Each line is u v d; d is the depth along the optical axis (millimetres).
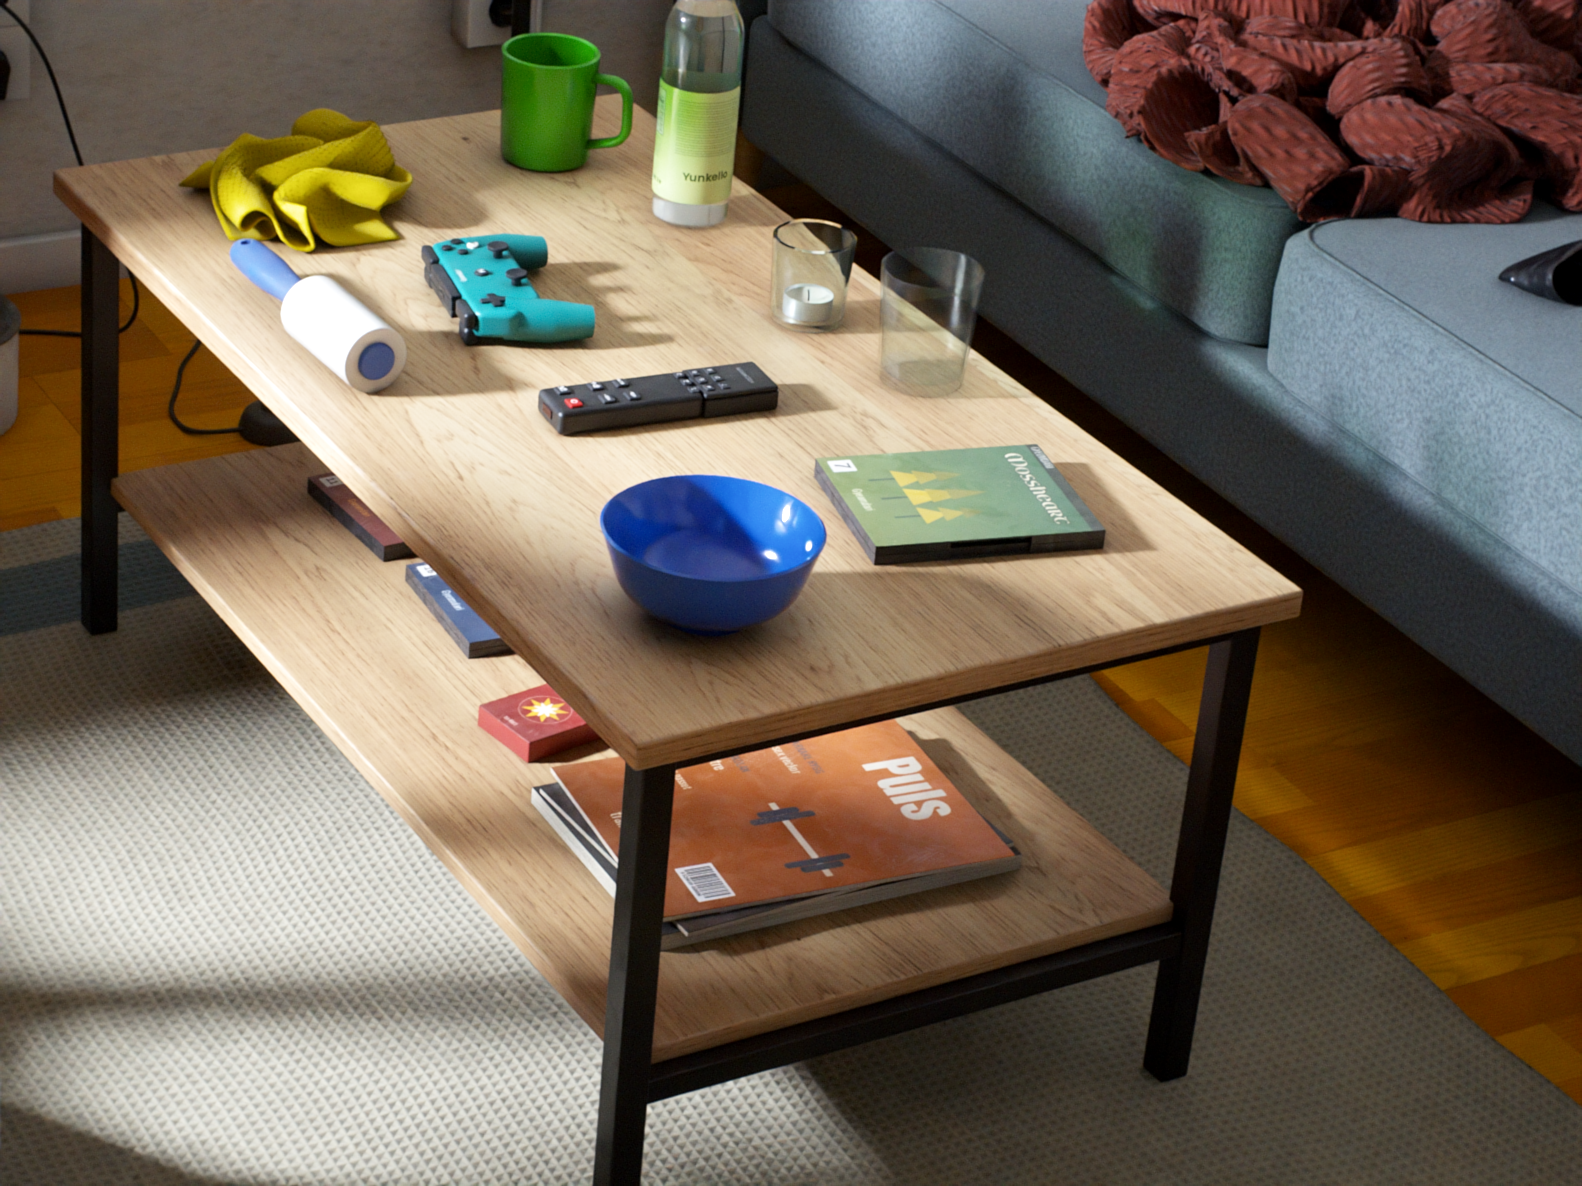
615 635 2522
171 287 2945
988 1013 2912
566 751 2909
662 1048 2587
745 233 3128
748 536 2593
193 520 3184
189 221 3055
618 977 2526
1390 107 3257
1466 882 3143
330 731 2922
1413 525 3143
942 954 2708
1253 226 3272
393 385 2824
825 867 2753
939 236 3716
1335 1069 2885
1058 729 3292
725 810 2810
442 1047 2814
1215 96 3369
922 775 2877
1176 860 2779
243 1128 2709
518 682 2994
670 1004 2626
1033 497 2717
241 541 3159
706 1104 2780
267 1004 2843
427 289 2979
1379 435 3147
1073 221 3489
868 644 2539
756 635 2537
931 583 2622
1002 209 3608
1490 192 3282
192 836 3036
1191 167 3315
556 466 2730
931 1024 2893
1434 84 3339
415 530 2634
